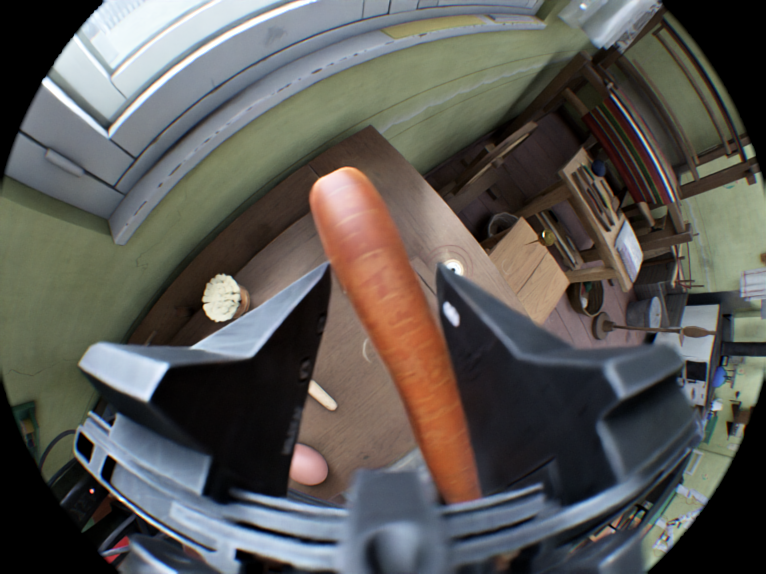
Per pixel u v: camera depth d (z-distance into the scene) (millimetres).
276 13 146
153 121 155
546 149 1345
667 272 1046
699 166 548
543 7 278
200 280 346
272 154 339
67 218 106
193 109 188
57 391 153
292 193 375
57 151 60
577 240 1310
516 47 426
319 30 201
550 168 1332
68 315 158
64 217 101
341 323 350
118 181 167
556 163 1345
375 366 350
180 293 340
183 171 214
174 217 273
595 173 733
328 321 348
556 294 758
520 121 999
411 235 391
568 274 1097
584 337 1265
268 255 345
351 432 338
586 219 802
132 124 133
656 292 1141
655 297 1095
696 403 694
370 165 393
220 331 51
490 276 401
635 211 1008
